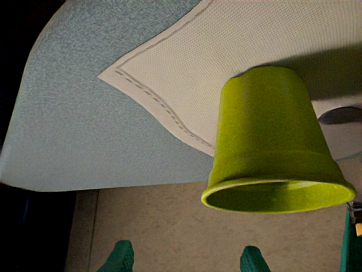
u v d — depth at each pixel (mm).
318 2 162
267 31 181
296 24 176
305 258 404
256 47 194
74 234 695
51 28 194
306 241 410
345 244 238
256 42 189
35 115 279
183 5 166
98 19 175
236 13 169
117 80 226
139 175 441
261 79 203
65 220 3126
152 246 558
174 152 359
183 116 275
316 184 222
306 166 165
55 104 261
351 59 204
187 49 195
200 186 541
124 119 285
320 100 251
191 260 501
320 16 171
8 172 430
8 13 1311
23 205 3935
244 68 213
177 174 436
